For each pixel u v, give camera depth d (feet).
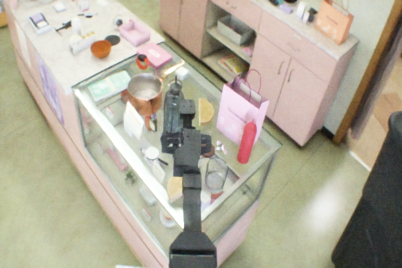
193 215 2.254
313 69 7.344
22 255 6.007
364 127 9.025
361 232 5.510
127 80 5.063
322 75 7.217
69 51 5.442
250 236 7.091
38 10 6.253
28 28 5.794
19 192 6.908
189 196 2.339
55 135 8.115
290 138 9.128
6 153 7.513
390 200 4.485
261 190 5.393
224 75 10.029
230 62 10.193
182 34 10.576
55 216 6.712
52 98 6.362
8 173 7.165
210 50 10.546
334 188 8.227
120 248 6.516
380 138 9.751
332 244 7.168
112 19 6.245
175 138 3.151
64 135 6.835
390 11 6.434
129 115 4.451
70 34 5.776
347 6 7.279
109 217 6.559
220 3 8.719
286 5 7.596
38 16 5.864
